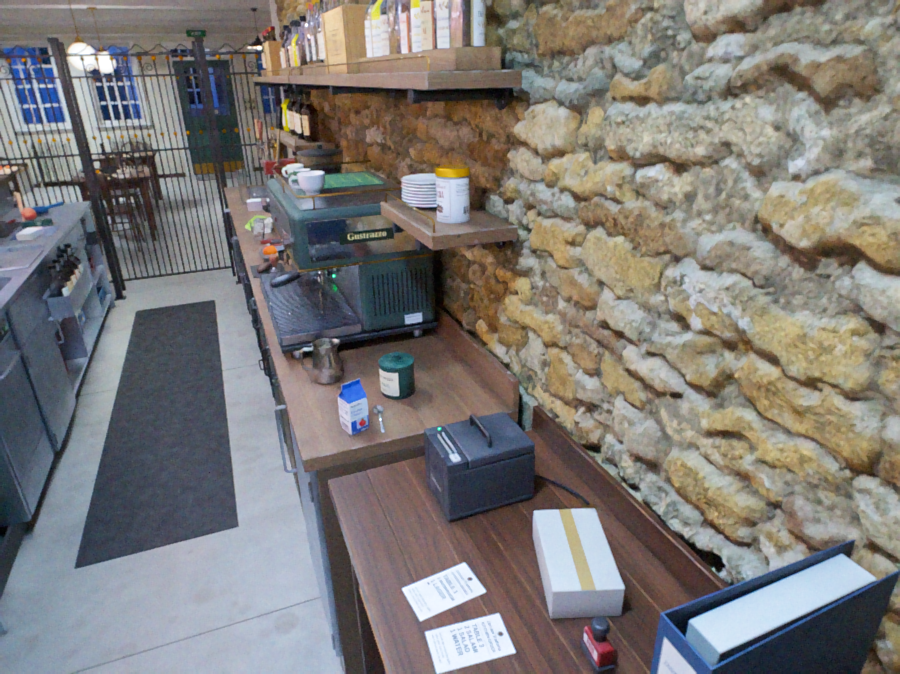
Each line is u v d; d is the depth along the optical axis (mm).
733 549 998
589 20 1110
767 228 852
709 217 937
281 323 1951
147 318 4744
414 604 1029
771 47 776
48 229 3796
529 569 1098
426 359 1912
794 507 860
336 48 2043
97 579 2274
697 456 1047
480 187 1724
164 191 10130
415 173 2178
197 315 4777
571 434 1464
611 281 1181
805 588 664
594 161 1199
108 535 2486
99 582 2260
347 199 1878
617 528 1191
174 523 2546
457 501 1201
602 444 1330
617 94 1067
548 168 1320
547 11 1234
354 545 1163
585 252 1253
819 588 664
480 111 1566
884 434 721
